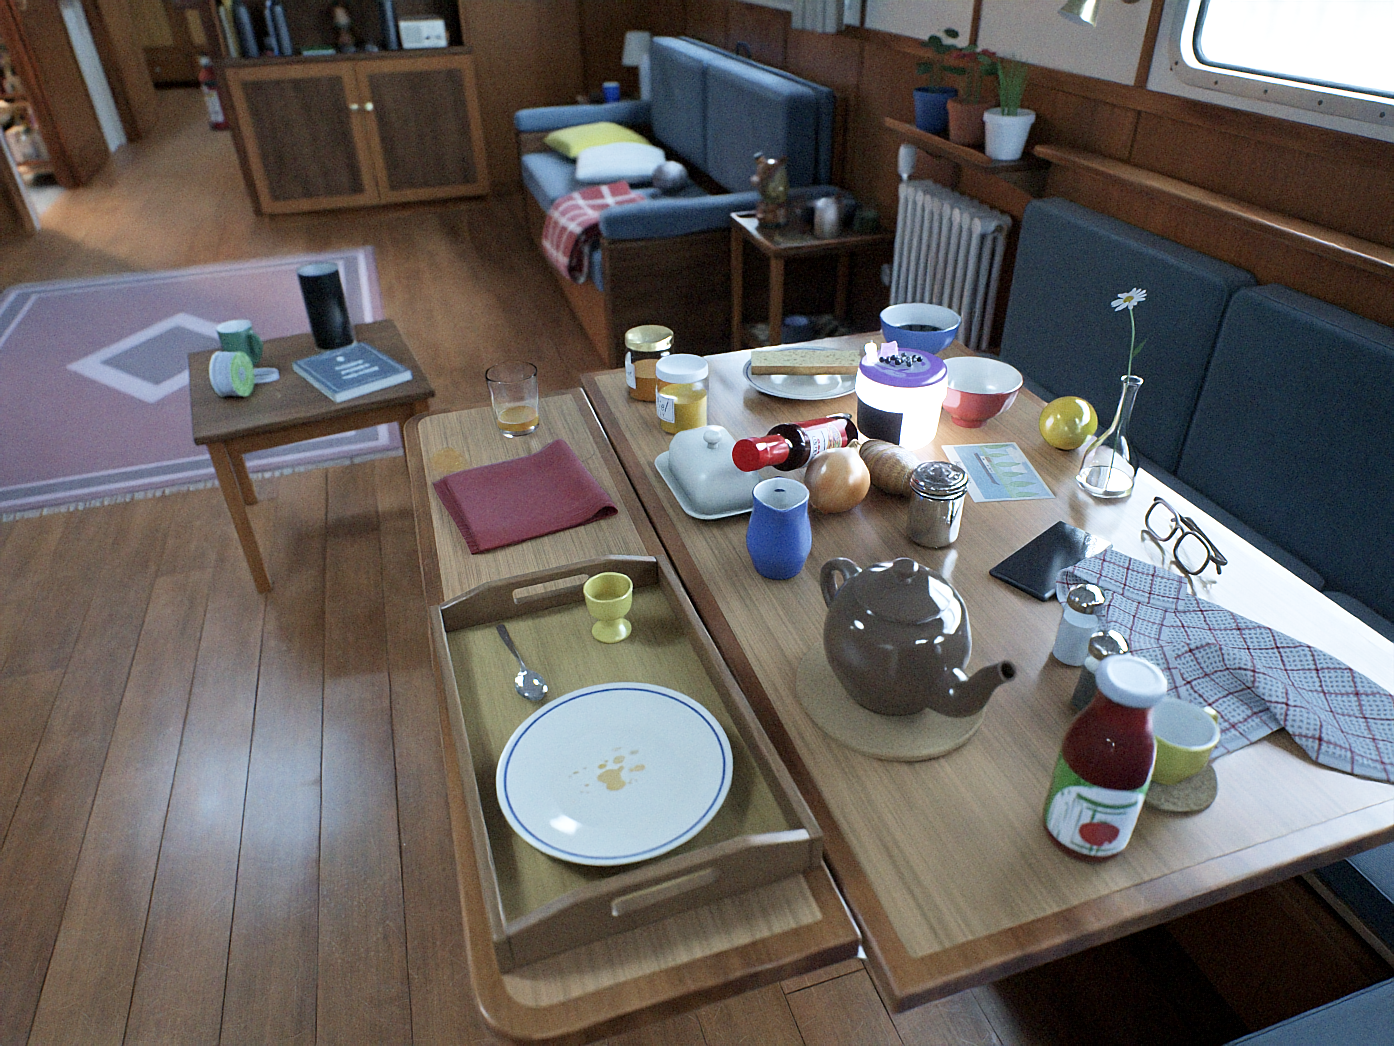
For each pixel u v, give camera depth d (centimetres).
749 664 93.8
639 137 415.0
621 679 90.9
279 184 474.0
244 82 446.8
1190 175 178.4
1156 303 176.6
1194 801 77.9
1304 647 91.9
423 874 159.8
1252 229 157.5
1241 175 167.7
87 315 385.3
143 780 178.2
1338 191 151.0
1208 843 75.2
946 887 72.2
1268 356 155.5
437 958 147.0
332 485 268.7
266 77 448.7
